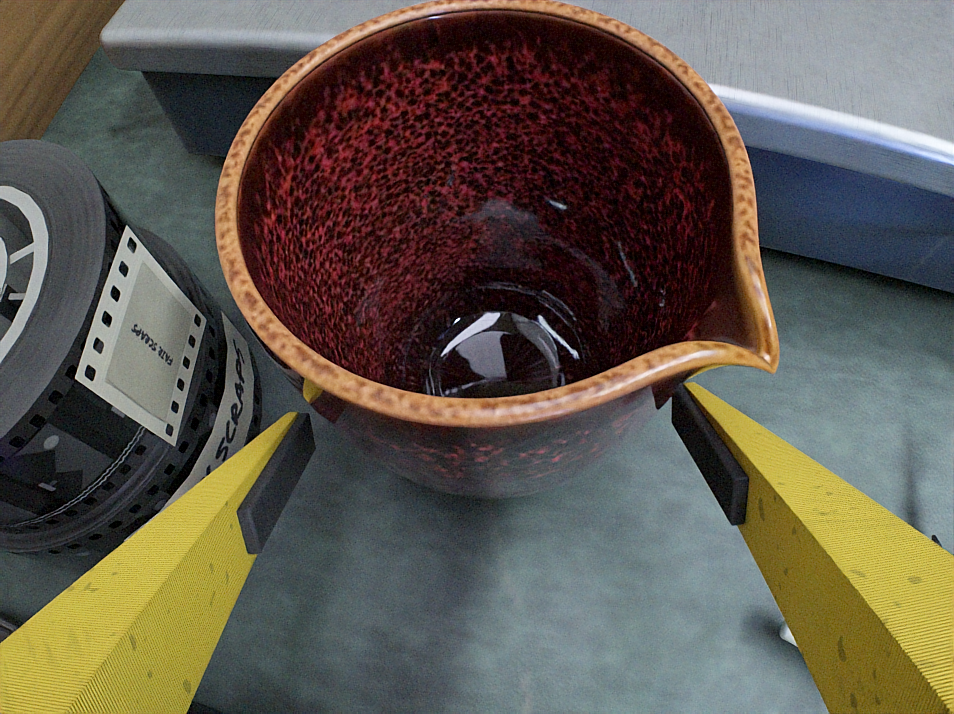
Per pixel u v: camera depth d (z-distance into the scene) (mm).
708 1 128
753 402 155
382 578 145
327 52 96
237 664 139
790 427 151
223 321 147
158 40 141
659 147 104
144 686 56
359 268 134
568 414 70
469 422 70
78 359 98
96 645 53
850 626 51
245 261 84
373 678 136
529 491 105
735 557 140
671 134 99
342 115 108
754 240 76
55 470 105
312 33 133
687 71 88
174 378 123
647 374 70
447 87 114
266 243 99
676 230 108
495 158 130
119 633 55
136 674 55
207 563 74
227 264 81
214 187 198
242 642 141
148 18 143
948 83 115
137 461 122
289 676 138
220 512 79
